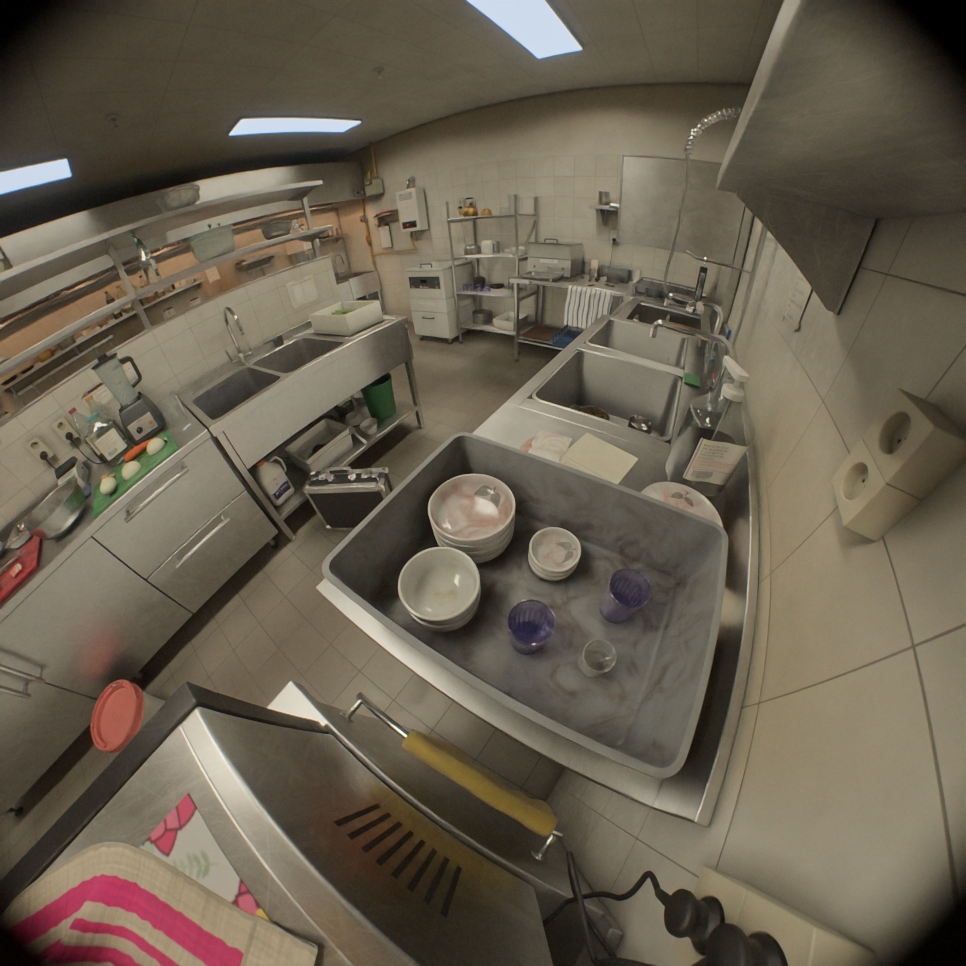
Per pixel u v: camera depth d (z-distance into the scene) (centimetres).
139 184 144.6
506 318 341.1
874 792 7.6
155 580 101.9
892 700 9.7
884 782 7.4
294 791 17.5
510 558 59.2
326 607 141.4
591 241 243.7
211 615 136.6
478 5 65.0
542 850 30.9
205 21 43.6
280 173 221.5
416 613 43.5
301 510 188.4
